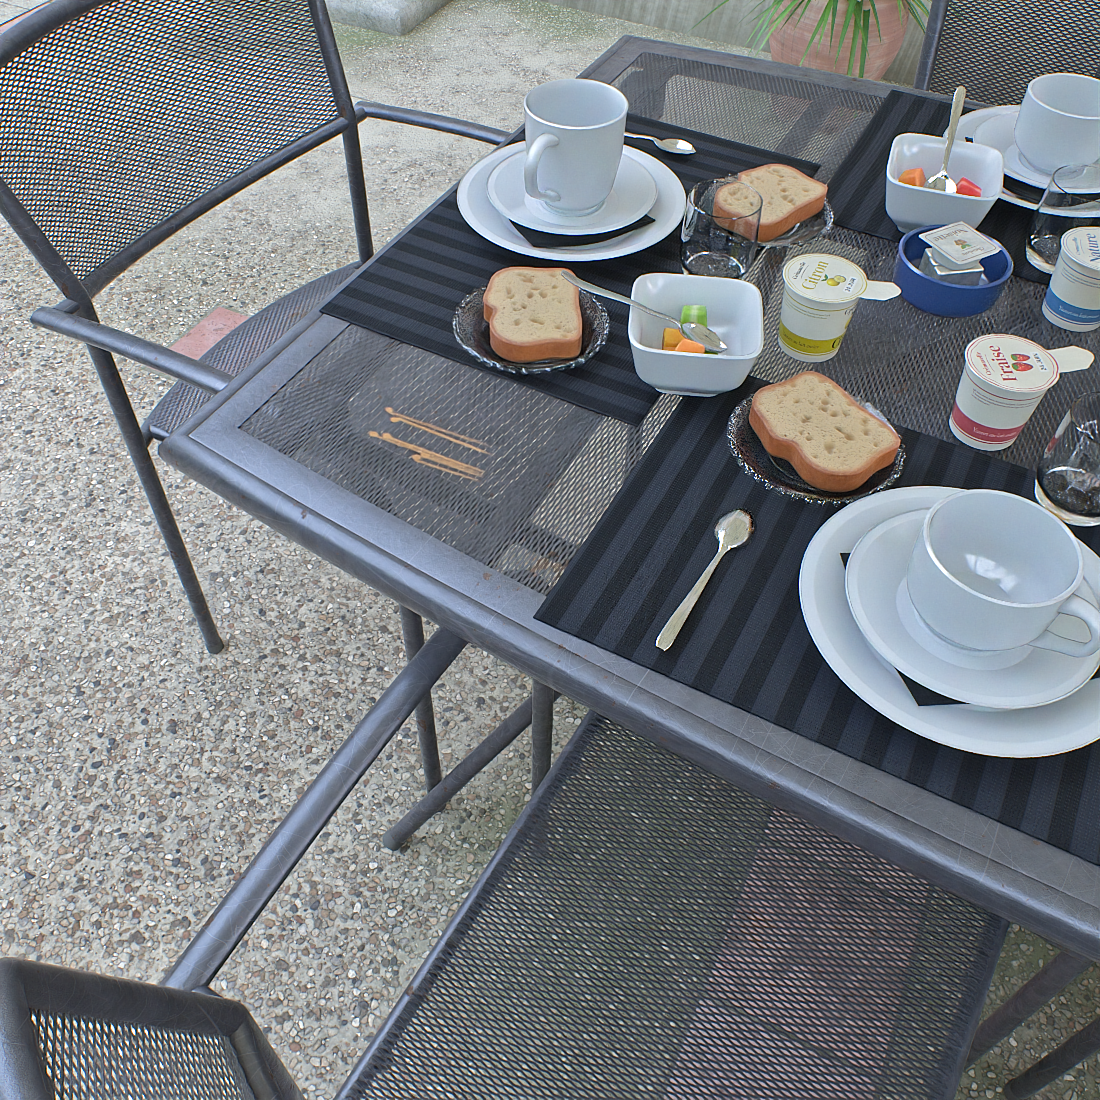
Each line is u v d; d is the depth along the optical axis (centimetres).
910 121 112.2
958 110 98.5
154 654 154.4
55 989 46.7
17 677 151.3
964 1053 79.7
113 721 146.8
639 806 92.4
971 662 63.9
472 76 277.6
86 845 134.7
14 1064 41.4
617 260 94.1
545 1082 78.4
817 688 64.4
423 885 132.1
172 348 200.7
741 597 69.0
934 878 58.2
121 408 117.8
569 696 66.3
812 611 65.6
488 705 149.7
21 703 148.4
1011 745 59.5
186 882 131.8
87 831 136.0
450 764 143.4
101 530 170.1
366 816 138.1
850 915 86.4
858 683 62.1
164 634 156.8
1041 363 75.4
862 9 235.6
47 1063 44.6
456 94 270.8
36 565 165.1
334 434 78.8
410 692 73.9
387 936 127.8
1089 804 59.6
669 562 70.9
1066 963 87.1
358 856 134.4
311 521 73.0
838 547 69.6
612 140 89.9
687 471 76.6
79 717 147.1
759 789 61.4
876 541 68.5
